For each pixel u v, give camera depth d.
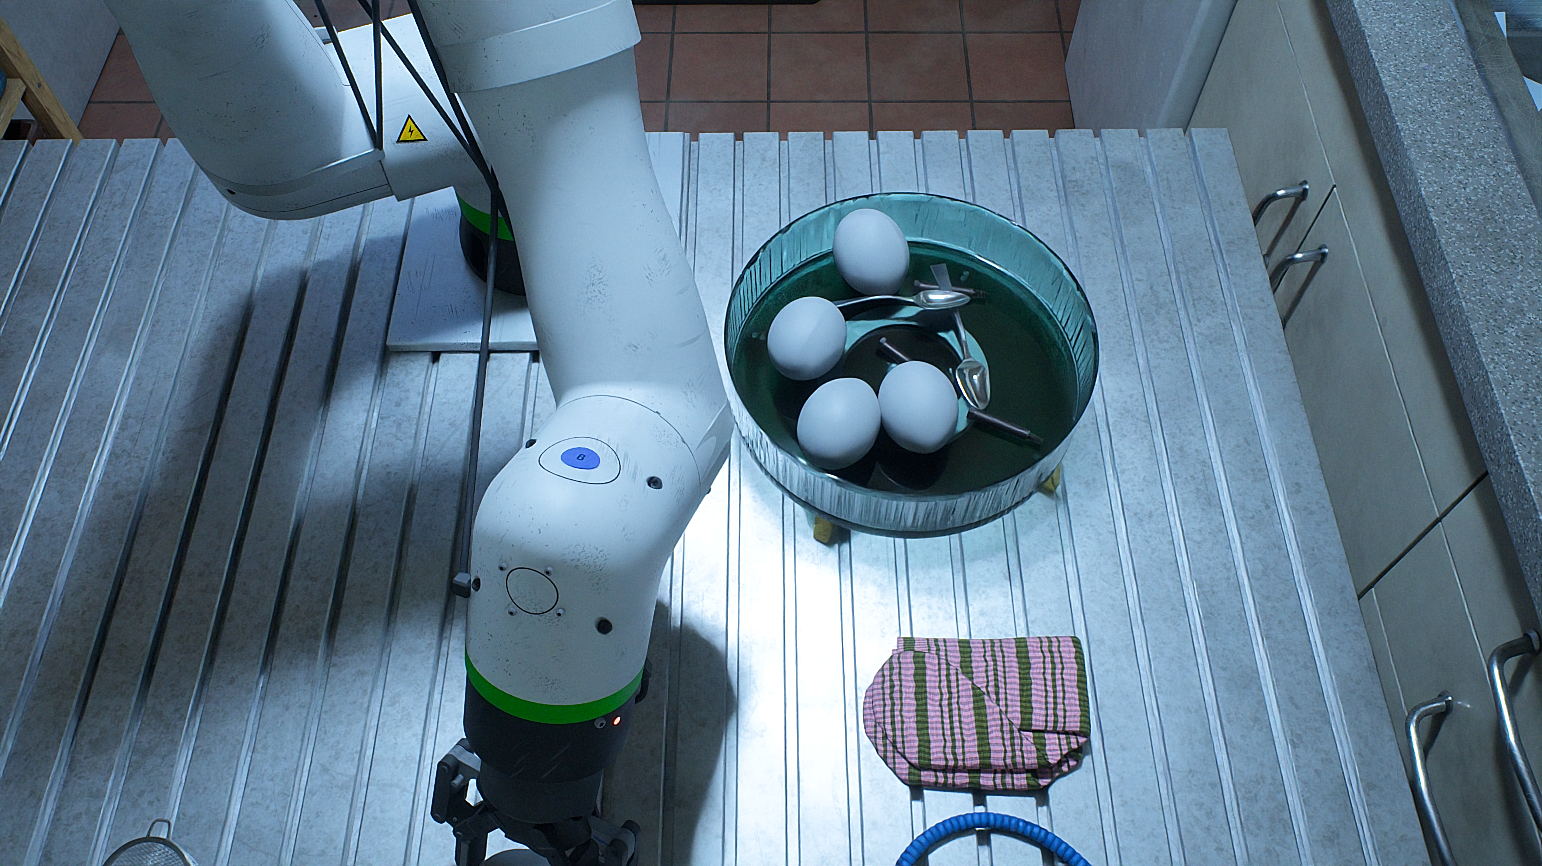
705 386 0.726
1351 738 0.894
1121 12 1.952
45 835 0.883
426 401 1.076
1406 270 1.133
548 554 0.599
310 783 0.888
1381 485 1.178
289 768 0.894
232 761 0.898
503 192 0.683
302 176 0.892
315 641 0.946
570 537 0.598
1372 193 1.199
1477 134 1.064
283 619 0.956
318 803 0.881
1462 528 1.038
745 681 0.924
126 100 2.406
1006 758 0.868
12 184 1.211
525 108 0.635
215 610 0.962
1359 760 0.886
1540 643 0.928
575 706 0.656
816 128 2.337
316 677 0.932
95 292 1.131
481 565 0.630
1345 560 0.969
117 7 0.698
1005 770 0.874
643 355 0.694
